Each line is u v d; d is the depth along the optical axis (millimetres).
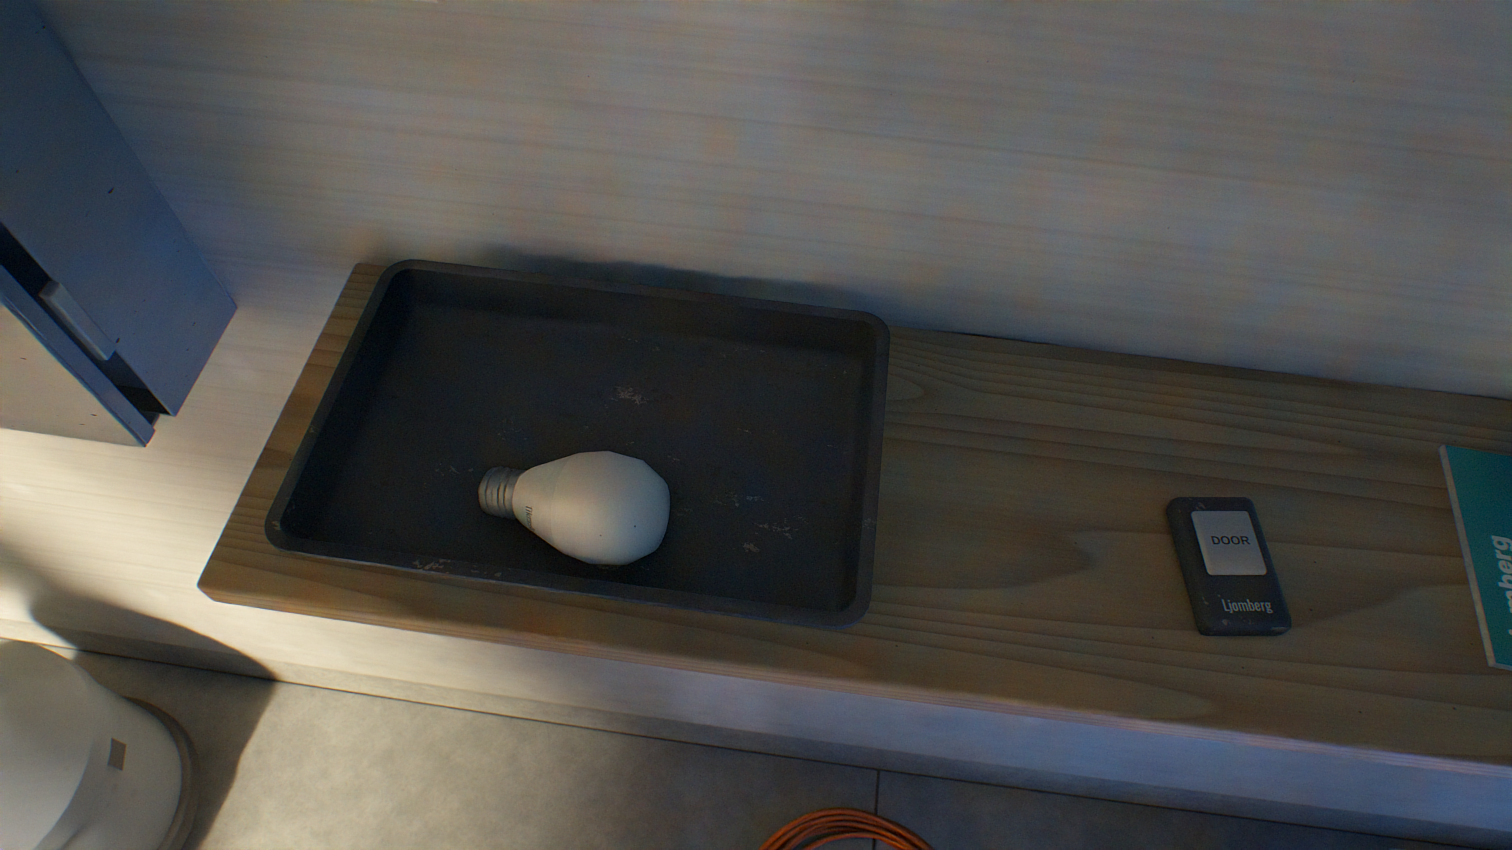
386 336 565
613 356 580
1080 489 540
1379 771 1230
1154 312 565
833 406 564
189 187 584
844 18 431
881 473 542
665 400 563
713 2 433
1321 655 488
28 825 1116
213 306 657
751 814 1491
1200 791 1413
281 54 489
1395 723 469
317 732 1540
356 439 537
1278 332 565
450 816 1475
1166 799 1474
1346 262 512
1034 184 497
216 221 608
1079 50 429
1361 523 532
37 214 499
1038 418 567
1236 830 1494
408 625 495
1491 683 482
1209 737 477
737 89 472
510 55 472
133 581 1253
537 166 533
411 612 488
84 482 995
